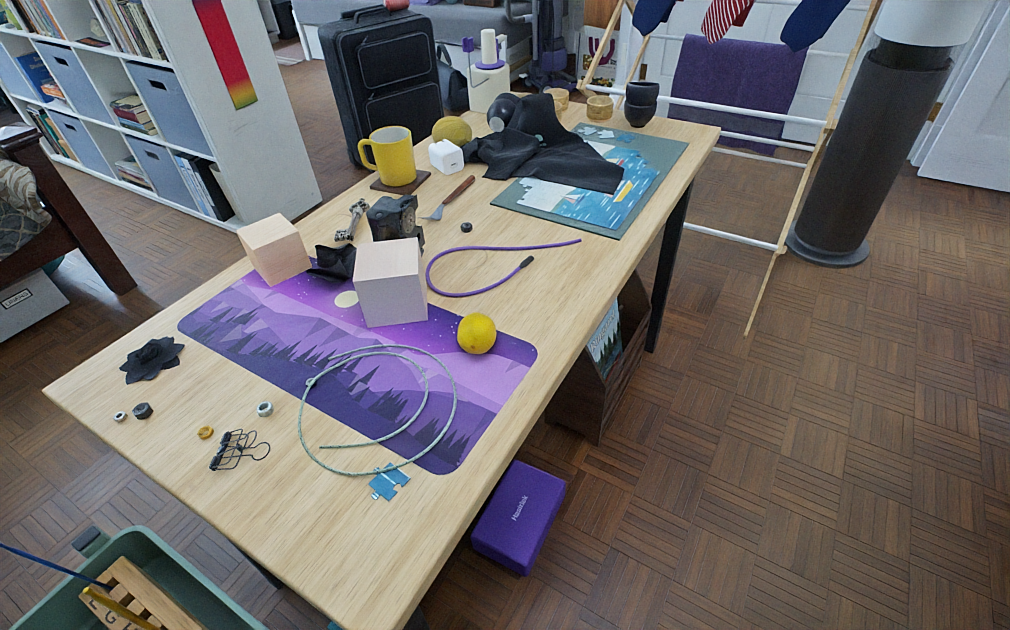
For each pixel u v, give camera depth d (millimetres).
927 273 1899
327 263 825
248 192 2123
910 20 1444
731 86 1739
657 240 2129
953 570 1158
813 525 1245
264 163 2143
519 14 3202
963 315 1734
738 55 1668
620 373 1383
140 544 544
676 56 2760
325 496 566
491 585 1180
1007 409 1458
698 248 2075
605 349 1404
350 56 2214
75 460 1478
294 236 821
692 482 1341
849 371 1583
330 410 650
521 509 1231
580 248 878
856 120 1666
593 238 898
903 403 1489
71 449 1507
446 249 895
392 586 494
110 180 2695
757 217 2218
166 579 553
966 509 1257
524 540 1177
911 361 1601
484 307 780
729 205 2296
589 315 756
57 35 2068
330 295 816
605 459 1401
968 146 2224
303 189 2358
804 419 1466
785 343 1680
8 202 1660
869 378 1560
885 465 1351
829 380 1562
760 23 2478
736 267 1976
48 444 1523
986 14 2063
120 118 2234
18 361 1784
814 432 1433
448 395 658
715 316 1786
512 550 1162
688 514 1279
